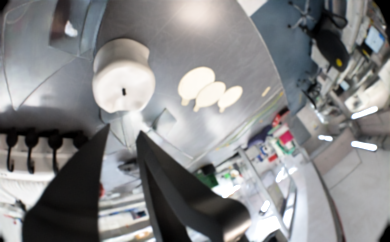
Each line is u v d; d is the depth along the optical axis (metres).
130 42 0.138
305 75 3.003
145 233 2.124
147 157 0.070
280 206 0.985
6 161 0.066
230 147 0.989
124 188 0.699
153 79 0.141
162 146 0.449
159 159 0.064
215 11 0.156
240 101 0.435
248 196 5.187
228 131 0.639
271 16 1.044
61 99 0.149
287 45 1.574
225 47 0.225
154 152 0.067
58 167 0.159
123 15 0.114
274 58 1.737
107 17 0.106
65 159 0.180
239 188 5.358
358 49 0.733
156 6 0.123
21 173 0.091
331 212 0.824
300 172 3.725
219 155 1.046
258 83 0.390
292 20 1.150
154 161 0.064
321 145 6.575
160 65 0.203
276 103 0.659
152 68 0.200
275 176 8.779
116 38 0.134
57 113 0.160
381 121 0.818
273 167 8.990
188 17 0.152
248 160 1.078
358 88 1.520
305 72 2.816
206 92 0.312
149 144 0.072
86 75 0.150
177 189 0.050
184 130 0.425
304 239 1.326
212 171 1.135
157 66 0.202
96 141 0.051
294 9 0.987
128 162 0.435
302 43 1.657
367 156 1.314
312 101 2.734
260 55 0.281
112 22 0.114
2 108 0.060
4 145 0.068
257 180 1.000
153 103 0.267
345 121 2.870
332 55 0.791
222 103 0.390
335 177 2.306
